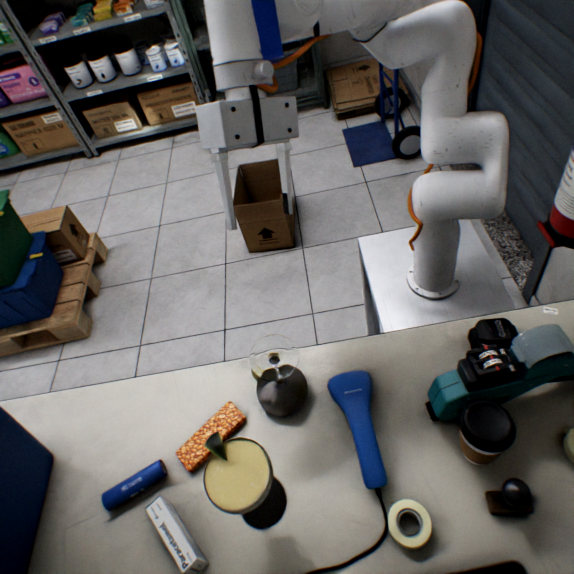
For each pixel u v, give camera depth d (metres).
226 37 0.525
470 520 0.574
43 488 0.703
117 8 2.548
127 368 1.944
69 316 2.020
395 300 1.057
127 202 2.768
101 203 2.819
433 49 0.776
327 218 2.309
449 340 0.744
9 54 2.968
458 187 0.823
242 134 0.551
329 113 2.970
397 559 0.563
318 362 0.767
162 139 3.194
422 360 0.731
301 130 2.904
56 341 2.102
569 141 1.475
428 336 0.757
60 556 0.646
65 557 0.644
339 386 0.677
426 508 0.593
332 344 0.784
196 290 2.164
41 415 0.810
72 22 2.584
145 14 2.553
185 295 2.157
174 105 3.039
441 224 0.882
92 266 2.437
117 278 2.333
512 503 0.525
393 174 2.432
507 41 1.755
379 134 2.687
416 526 0.582
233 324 1.984
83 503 0.690
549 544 0.542
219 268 2.230
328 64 3.282
